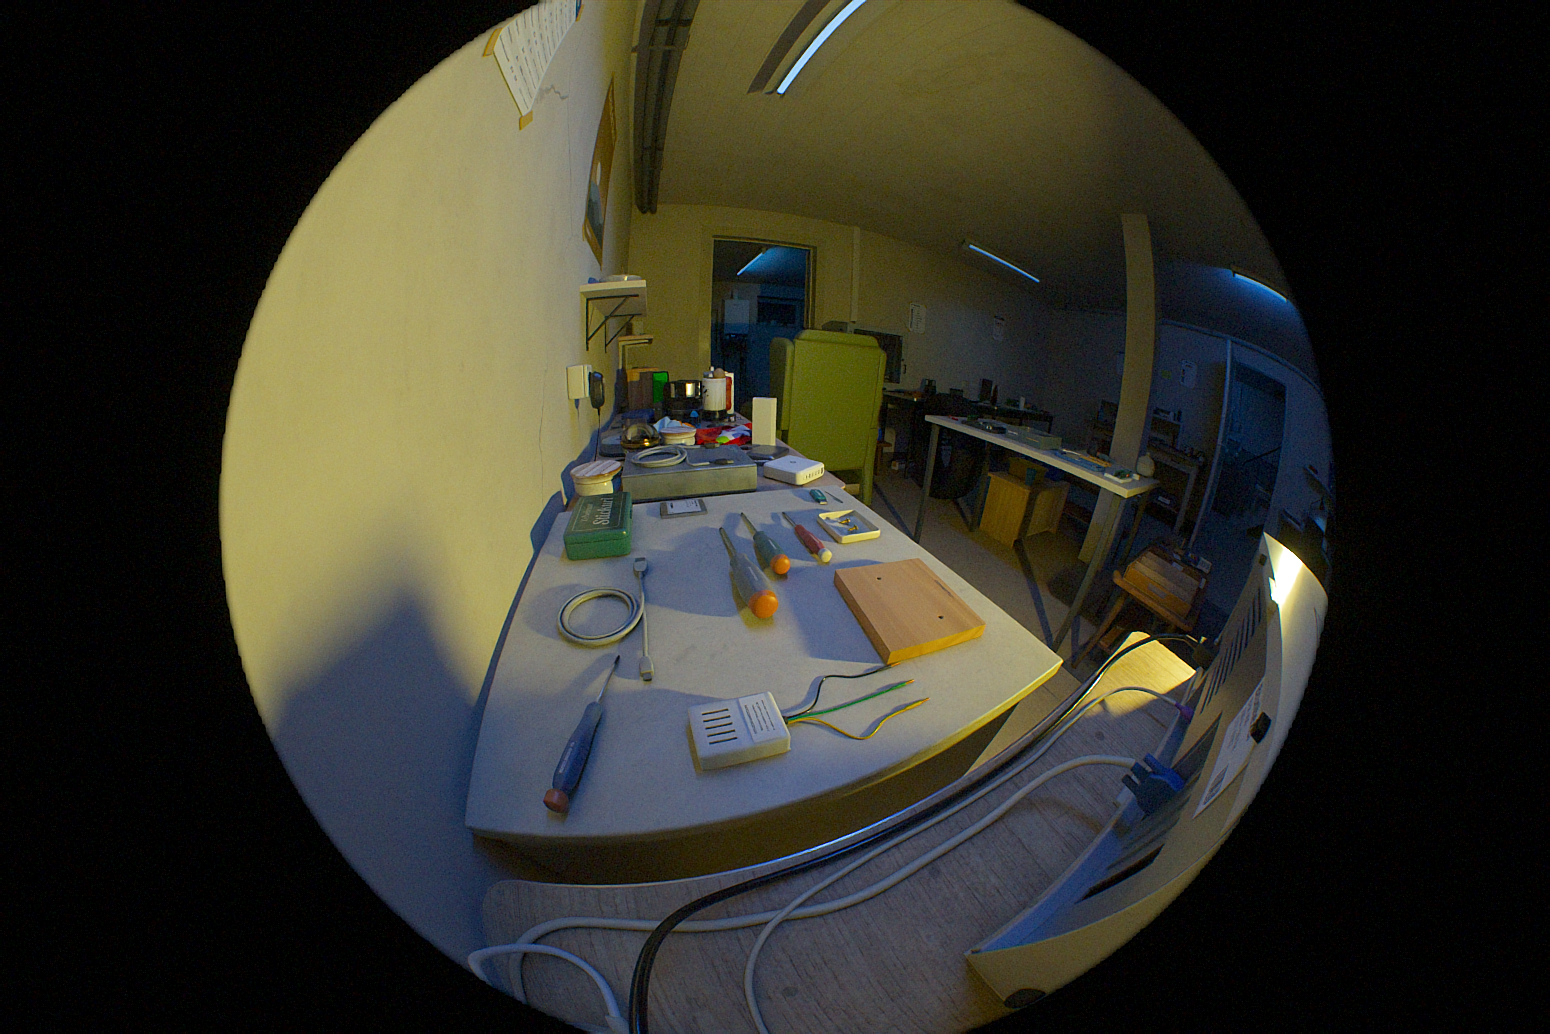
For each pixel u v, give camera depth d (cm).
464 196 15.1
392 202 6.9
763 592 32.3
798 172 167.1
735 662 28.3
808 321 296.9
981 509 260.5
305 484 6.2
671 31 39.8
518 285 33.5
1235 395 231.8
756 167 161.2
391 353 12.6
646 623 31.5
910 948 8.1
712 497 61.2
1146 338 117.5
